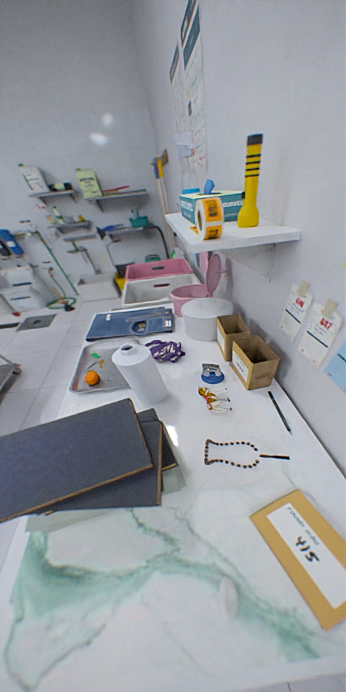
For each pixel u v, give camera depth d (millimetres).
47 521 348
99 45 1758
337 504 384
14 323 2806
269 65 362
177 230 515
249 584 319
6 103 1927
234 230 439
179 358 742
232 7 421
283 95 348
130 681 266
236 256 489
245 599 308
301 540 341
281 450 467
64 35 1705
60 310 2985
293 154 358
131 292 1434
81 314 2823
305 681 662
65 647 290
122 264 3122
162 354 710
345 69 246
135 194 2366
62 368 1977
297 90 318
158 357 709
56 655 286
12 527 1048
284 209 416
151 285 1444
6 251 2755
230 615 284
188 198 527
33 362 2092
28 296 2896
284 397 575
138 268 1741
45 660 284
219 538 363
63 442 341
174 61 873
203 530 373
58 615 313
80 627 302
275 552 334
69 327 2577
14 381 1898
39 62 1785
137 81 1921
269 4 330
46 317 2854
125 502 296
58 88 1898
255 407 558
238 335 611
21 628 307
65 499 302
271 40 344
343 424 401
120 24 1697
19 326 2723
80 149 2204
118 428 351
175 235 1887
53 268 3111
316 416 485
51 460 322
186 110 880
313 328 417
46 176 2333
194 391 621
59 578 343
